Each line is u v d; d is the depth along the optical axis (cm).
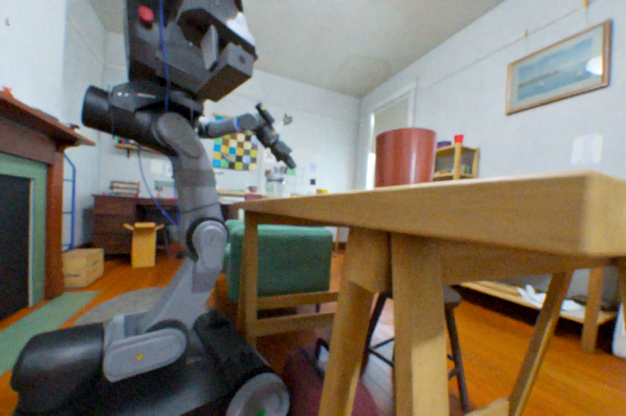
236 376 68.7
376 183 31.9
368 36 274.1
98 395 61.1
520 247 9.0
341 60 322.1
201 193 74.4
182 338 69.9
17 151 119.4
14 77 118.5
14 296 126.9
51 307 140.2
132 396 61.8
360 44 288.4
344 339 30.1
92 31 252.2
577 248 7.5
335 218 22.3
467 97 245.6
